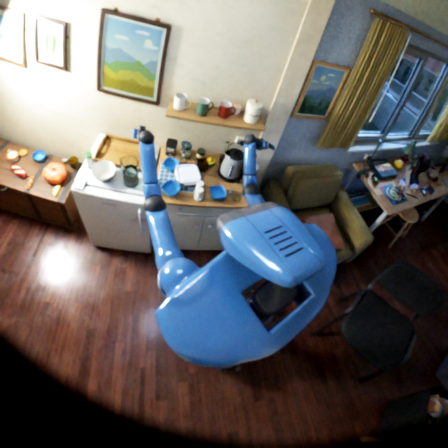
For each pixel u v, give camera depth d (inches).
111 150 46.60
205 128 60.21
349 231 60.78
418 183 79.76
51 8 37.40
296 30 58.41
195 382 18.46
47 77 41.31
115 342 20.24
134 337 23.19
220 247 54.21
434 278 55.81
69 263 31.16
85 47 43.16
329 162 81.34
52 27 38.45
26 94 39.96
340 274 57.21
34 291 19.94
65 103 44.92
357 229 58.76
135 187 40.89
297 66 61.06
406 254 68.07
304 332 35.94
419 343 31.64
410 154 72.84
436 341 31.34
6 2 32.12
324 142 72.77
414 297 34.39
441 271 58.91
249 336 11.69
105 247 41.00
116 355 17.76
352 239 58.20
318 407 16.73
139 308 30.25
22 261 23.72
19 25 34.81
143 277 38.54
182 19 49.03
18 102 39.46
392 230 74.23
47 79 41.43
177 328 10.60
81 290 26.99
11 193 30.28
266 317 15.11
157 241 22.17
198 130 59.77
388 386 20.65
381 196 68.54
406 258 66.00
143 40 47.33
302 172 67.93
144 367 17.90
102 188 36.54
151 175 31.21
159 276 15.76
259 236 17.08
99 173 38.77
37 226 33.92
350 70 67.30
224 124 52.90
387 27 64.02
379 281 41.08
